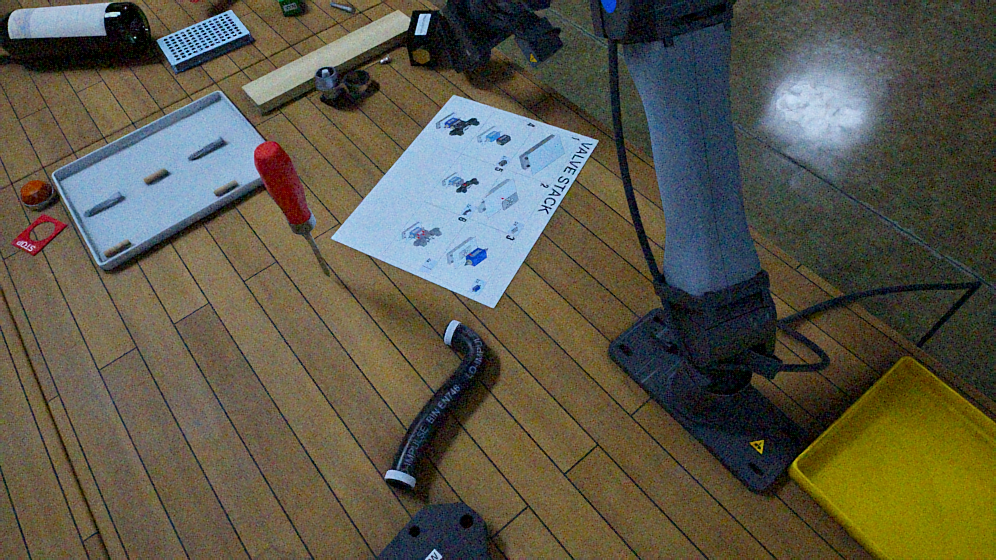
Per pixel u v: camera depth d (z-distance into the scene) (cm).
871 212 185.7
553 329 65.3
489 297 67.8
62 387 64.3
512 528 54.1
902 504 53.2
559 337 64.7
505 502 55.4
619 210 74.1
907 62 224.4
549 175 77.7
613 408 60.0
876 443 56.3
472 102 86.4
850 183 192.7
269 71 93.1
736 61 229.2
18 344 67.6
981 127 203.8
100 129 87.6
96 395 63.5
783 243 180.9
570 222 73.4
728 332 48.8
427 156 80.7
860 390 59.6
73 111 90.3
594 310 66.3
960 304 70.0
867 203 187.8
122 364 65.5
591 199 75.3
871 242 179.5
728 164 45.4
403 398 61.7
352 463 58.2
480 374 61.0
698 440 57.4
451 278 69.5
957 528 51.8
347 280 70.3
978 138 201.0
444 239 72.7
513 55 237.9
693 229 46.4
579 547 53.0
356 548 53.8
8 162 84.7
